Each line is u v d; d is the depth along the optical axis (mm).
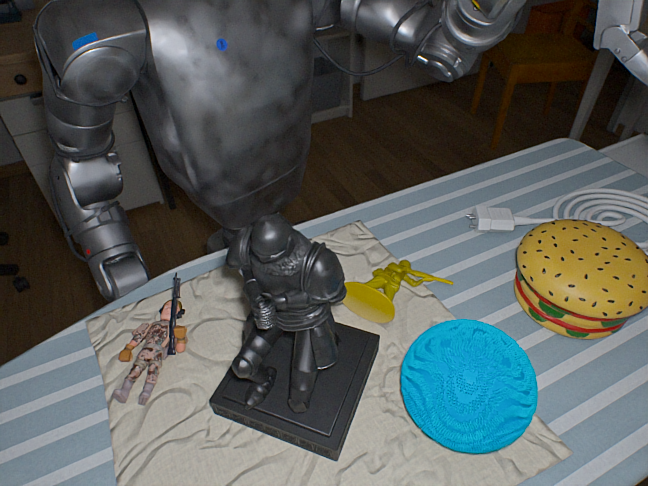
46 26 407
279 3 482
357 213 538
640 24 324
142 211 2006
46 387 377
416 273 451
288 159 595
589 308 361
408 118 2597
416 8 506
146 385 366
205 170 524
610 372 378
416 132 2479
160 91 458
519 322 418
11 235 1901
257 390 331
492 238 502
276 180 599
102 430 349
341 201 2036
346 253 488
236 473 324
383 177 2169
